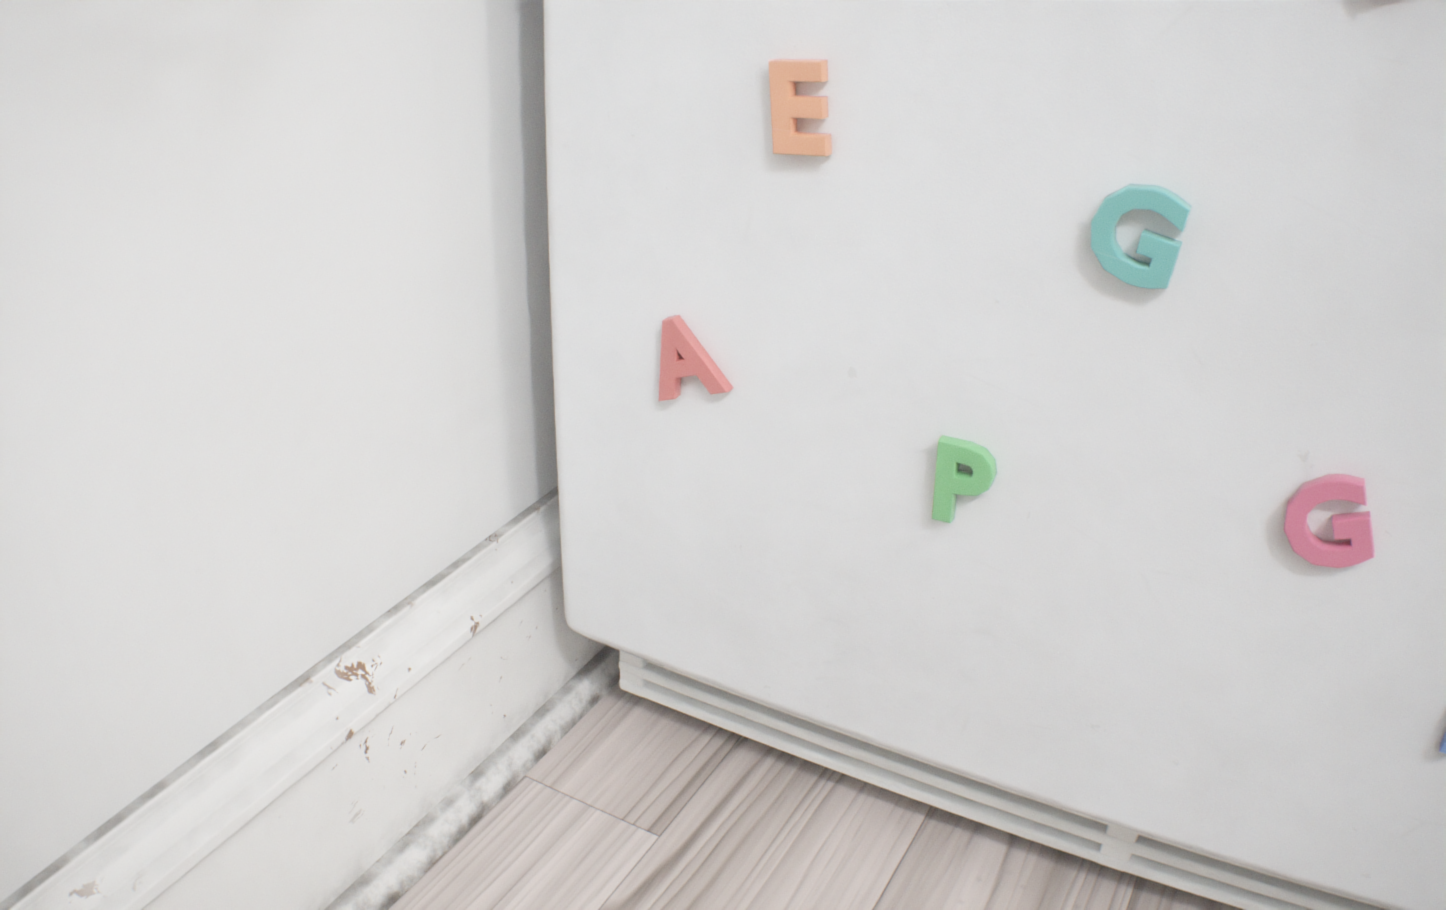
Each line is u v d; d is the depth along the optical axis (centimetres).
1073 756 60.8
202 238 49.1
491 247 68.1
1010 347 53.3
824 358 58.3
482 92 63.6
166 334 48.6
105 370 46.0
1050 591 57.5
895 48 50.1
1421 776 51.1
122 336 46.4
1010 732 62.2
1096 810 61.5
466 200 65.0
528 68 66.6
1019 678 60.5
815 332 58.0
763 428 61.9
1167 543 53.3
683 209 58.7
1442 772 50.5
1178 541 53.0
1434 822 51.6
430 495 68.8
